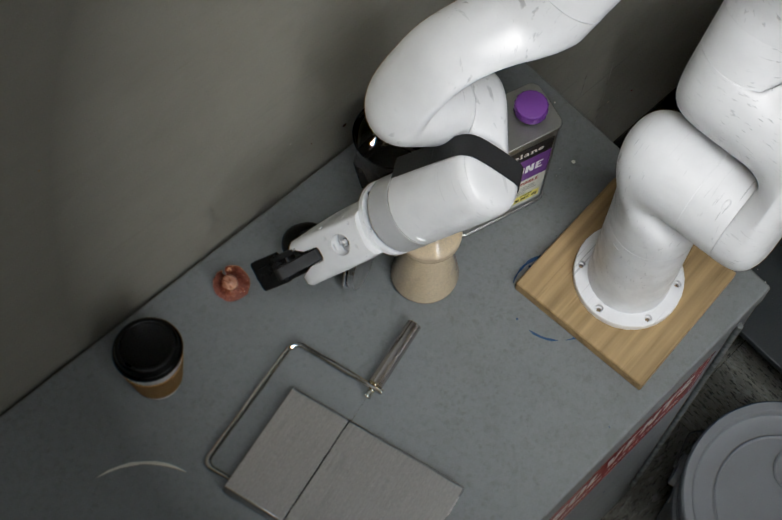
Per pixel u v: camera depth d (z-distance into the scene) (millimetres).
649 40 2298
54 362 1429
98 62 1105
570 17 1173
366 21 1426
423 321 1527
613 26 2090
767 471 2085
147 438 1421
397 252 1331
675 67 2562
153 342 1361
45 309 1332
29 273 1259
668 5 2238
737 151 1245
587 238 1576
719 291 1583
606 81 2273
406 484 1418
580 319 1539
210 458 1411
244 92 1331
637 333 1543
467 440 1475
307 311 1511
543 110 1456
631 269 1443
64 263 1296
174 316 1484
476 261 1570
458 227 1273
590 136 1669
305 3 1299
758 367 2544
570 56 2032
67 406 1422
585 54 2081
